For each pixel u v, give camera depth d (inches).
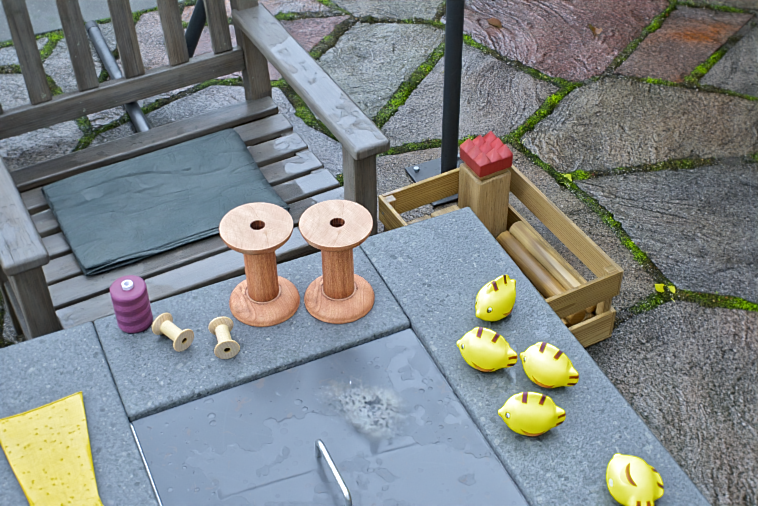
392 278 64.22
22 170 87.50
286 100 123.90
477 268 64.79
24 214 70.85
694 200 110.26
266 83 94.19
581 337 93.96
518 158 115.51
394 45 132.36
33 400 57.56
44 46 132.60
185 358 59.68
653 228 107.18
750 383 92.33
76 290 77.35
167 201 84.66
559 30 134.60
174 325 60.14
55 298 76.77
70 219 82.25
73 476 53.50
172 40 89.00
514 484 53.95
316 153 116.52
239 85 126.15
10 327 97.98
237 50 91.85
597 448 54.95
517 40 132.92
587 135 118.50
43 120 86.71
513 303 61.25
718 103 122.66
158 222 82.67
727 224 107.49
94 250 79.64
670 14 137.04
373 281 64.04
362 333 60.95
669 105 122.49
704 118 120.57
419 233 67.16
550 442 55.25
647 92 124.45
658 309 98.92
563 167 114.39
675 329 97.03
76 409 56.58
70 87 126.32
